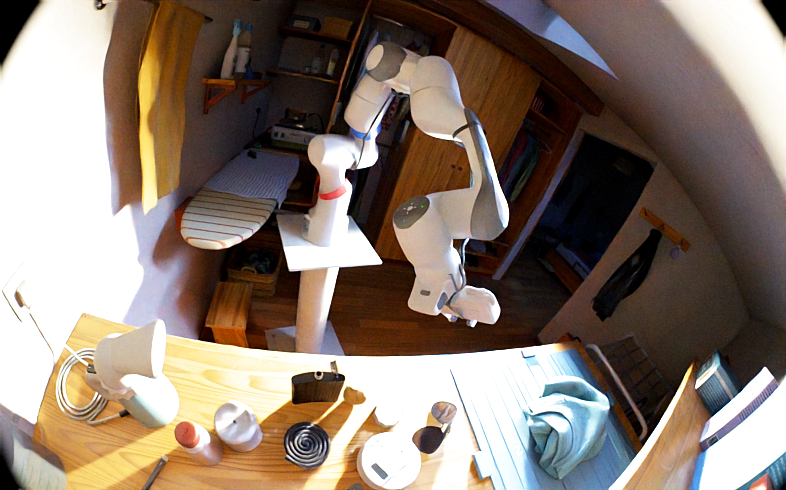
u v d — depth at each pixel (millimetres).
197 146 820
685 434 143
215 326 1034
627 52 325
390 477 325
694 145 372
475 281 2718
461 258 463
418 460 362
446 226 457
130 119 356
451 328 2006
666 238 1130
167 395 267
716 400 179
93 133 239
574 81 1404
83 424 144
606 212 4410
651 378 1071
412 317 1967
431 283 458
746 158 137
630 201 3838
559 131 1989
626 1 150
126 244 470
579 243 4797
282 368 457
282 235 856
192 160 811
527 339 2192
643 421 521
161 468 196
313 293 1005
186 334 948
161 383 260
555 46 949
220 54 690
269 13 933
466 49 1341
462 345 1888
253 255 1652
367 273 2218
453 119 423
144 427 230
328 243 886
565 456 388
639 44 242
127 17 158
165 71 338
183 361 366
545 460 411
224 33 629
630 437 509
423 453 405
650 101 474
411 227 393
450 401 523
